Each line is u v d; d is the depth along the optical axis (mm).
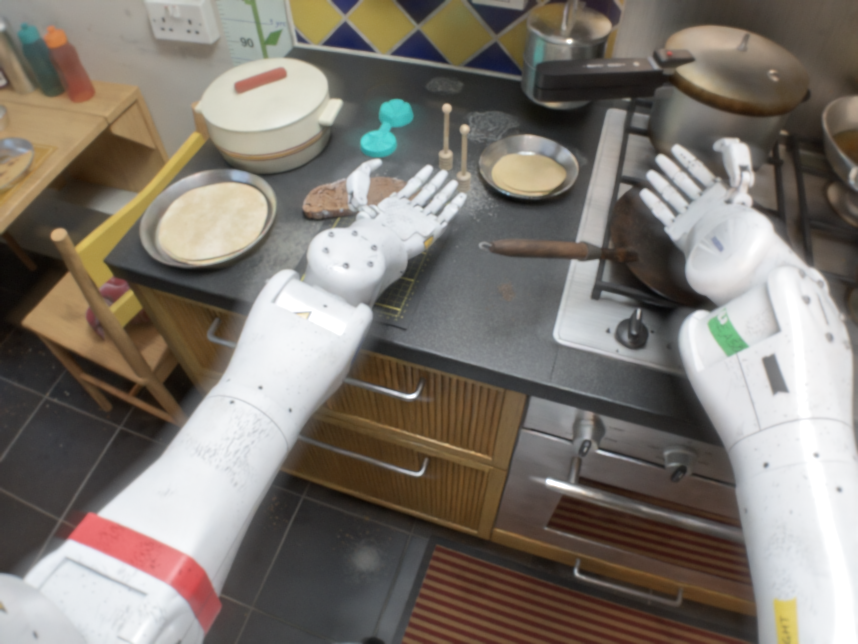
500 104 992
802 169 814
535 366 677
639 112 974
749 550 333
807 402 336
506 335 704
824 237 784
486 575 1380
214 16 1145
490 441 868
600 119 962
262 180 850
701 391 400
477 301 736
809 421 331
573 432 735
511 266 770
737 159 524
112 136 1528
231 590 1372
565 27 803
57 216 1805
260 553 1427
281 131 827
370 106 997
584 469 834
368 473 1175
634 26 890
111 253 804
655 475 780
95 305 996
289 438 446
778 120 716
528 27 831
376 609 1344
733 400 373
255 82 844
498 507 1138
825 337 354
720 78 692
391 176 883
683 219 586
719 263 429
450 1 964
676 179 643
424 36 1032
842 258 759
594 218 812
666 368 664
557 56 818
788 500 314
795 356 346
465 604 1341
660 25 874
